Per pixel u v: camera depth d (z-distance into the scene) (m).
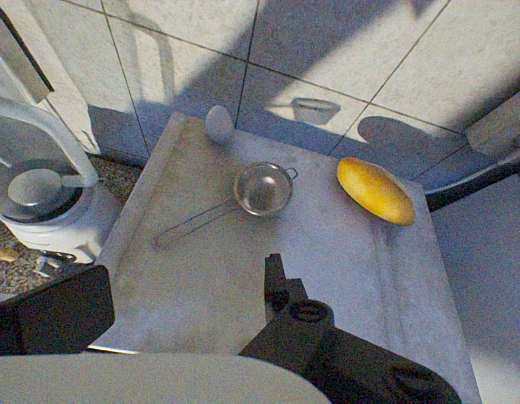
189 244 0.243
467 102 0.311
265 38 0.282
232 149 0.321
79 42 0.324
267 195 0.297
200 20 0.276
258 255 0.256
